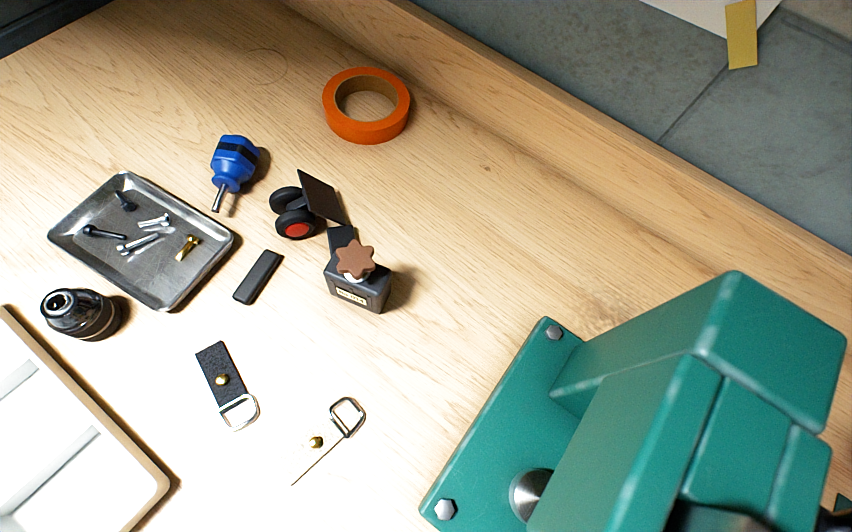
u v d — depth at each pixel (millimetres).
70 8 543
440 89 509
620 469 173
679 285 447
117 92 480
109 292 384
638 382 209
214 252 407
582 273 442
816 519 164
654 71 364
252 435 347
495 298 420
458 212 458
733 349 189
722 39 317
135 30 523
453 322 405
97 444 329
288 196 403
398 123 476
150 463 323
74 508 311
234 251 413
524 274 435
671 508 160
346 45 549
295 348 380
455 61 462
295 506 329
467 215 458
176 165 448
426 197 462
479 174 483
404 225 445
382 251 429
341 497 335
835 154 327
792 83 311
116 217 412
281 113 491
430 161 484
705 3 304
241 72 512
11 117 452
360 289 351
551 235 458
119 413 344
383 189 461
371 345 388
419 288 416
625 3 338
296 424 354
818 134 324
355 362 380
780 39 296
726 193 390
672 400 177
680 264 459
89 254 393
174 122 471
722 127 364
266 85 507
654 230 468
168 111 476
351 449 350
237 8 558
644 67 366
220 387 356
